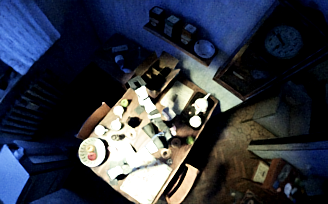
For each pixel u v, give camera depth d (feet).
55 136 5.522
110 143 3.520
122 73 4.081
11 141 4.299
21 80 3.714
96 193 5.046
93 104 6.214
